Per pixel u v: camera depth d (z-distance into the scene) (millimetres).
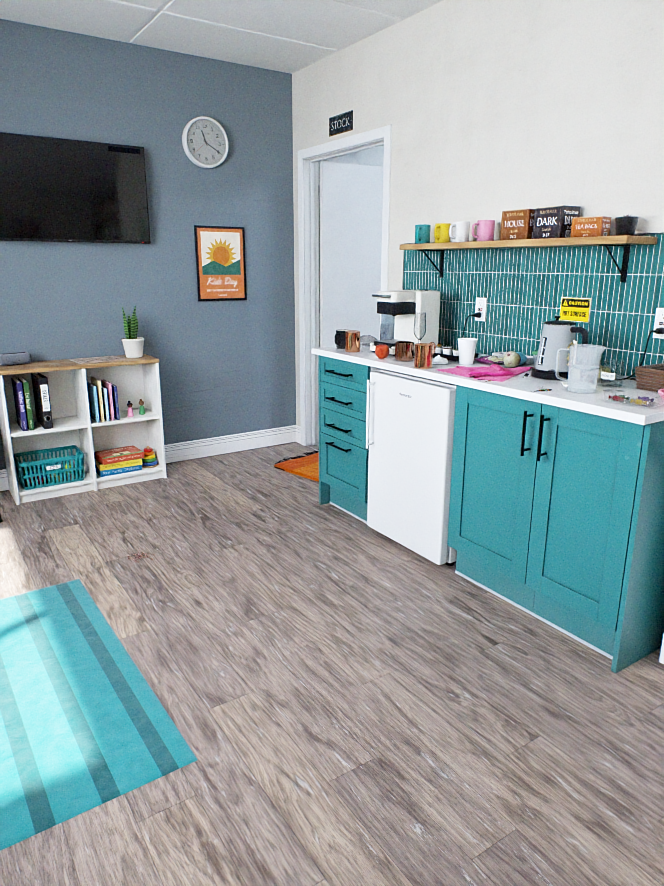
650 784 1698
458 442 2637
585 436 2133
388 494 3080
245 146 4239
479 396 2500
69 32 3541
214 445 4596
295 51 3839
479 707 1993
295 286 4669
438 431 2713
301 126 4299
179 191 4068
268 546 3130
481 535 2615
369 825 1571
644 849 1509
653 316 2461
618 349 2605
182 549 3094
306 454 4632
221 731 1887
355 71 3742
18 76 3456
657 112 2337
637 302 2507
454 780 1710
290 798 1650
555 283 2809
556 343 2464
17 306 3705
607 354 2648
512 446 2406
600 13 2462
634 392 2244
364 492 3273
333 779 1712
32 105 3522
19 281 3682
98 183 3730
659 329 2411
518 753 1805
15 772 1726
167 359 4274
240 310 4486
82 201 3705
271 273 4554
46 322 3810
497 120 2942
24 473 3908
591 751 1813
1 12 3260
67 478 3864
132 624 2447
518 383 2409
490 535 2572
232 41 3671
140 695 2036
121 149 3757
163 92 3881
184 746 1820
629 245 2493
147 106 3849
